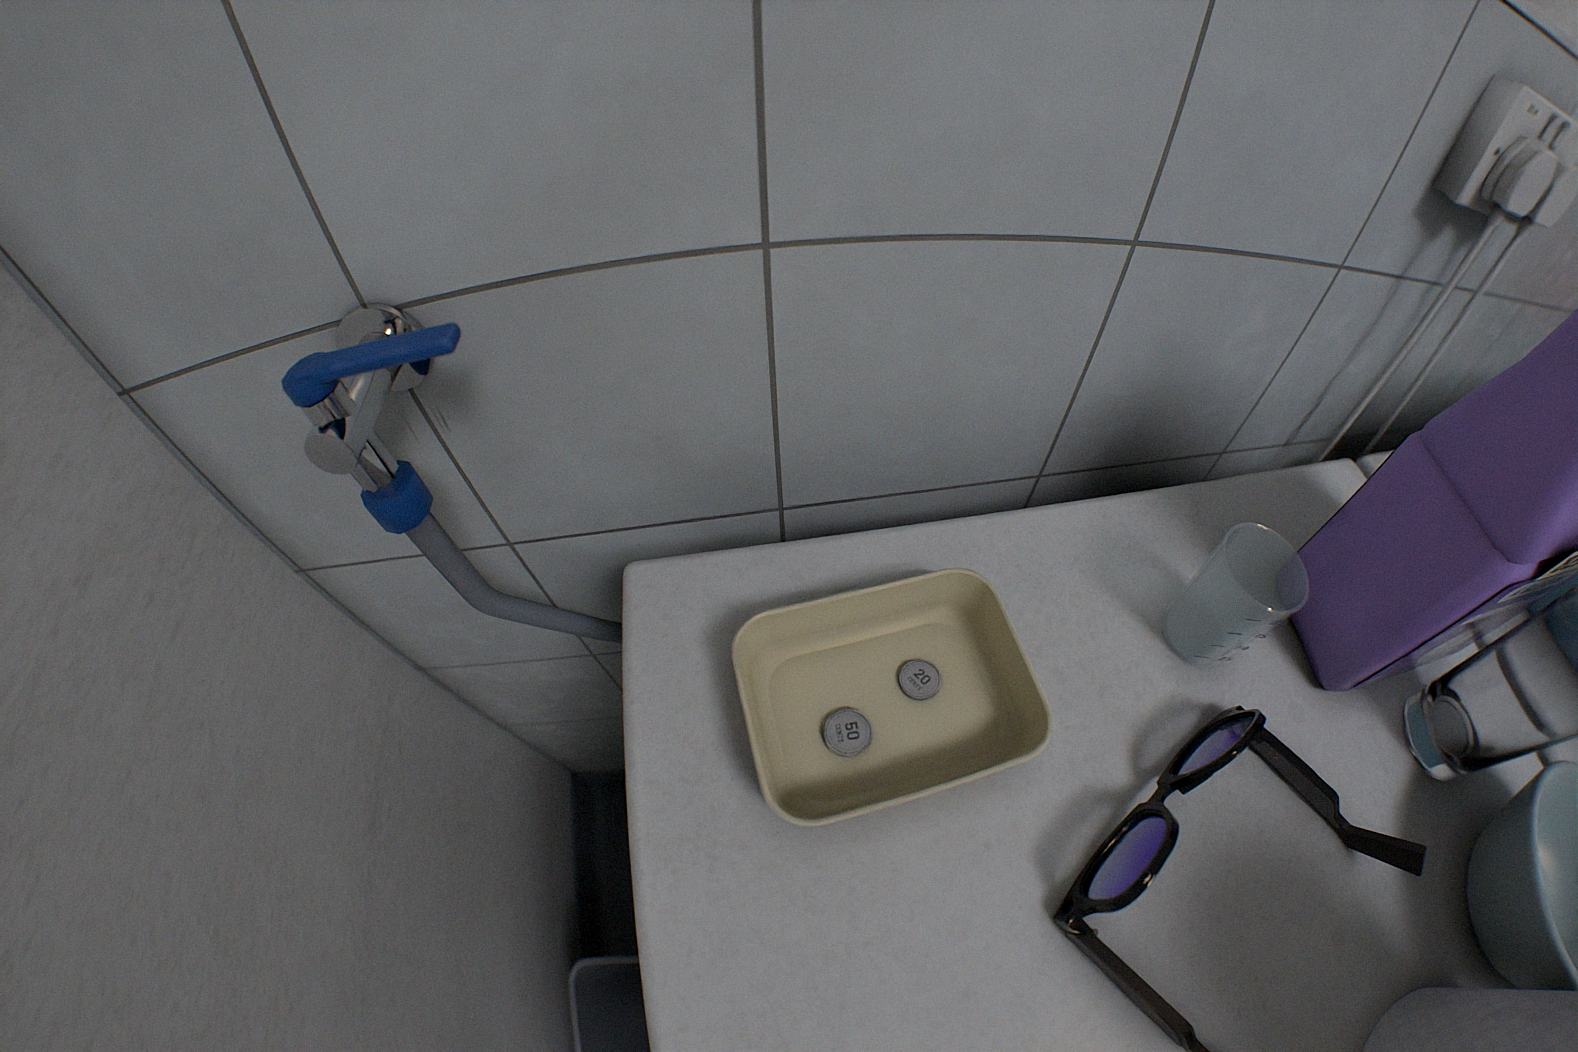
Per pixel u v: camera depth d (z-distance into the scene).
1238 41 0.183
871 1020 0.183
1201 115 0.214
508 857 0.611
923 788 0.240
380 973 0.322
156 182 0.138
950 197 0.243
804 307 0.280
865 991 0.191
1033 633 0.297
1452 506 0.180
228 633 0.278
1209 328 0.332
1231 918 0.198
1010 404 0.362
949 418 0.363
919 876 0.222
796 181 0.227
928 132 0.216
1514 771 0.216
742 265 0.255
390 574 0.385
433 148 0.178
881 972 0.196
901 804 0.243
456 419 0.288
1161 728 0.261
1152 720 0.264
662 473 0.357
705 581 0.314
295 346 0.224
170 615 0.231
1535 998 0.101
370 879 0.357
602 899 0.856
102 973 0.124
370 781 0.400
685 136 0.202
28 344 0.143
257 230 0.174
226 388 0.226
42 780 0.129
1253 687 0.272
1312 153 0.229
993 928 0.207
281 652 0.329
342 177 0.173
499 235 0.216
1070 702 0.272
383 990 0.316
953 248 0.265
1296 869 0.207
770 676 0.278
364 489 0.225
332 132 0.158
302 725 0.334
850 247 0.257
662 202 0.223
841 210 0.241
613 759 0.858
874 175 0.230
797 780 0.247
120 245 0.148
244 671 0.287
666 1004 0.185
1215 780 0.242
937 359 0.322
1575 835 0.161
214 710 0.252
